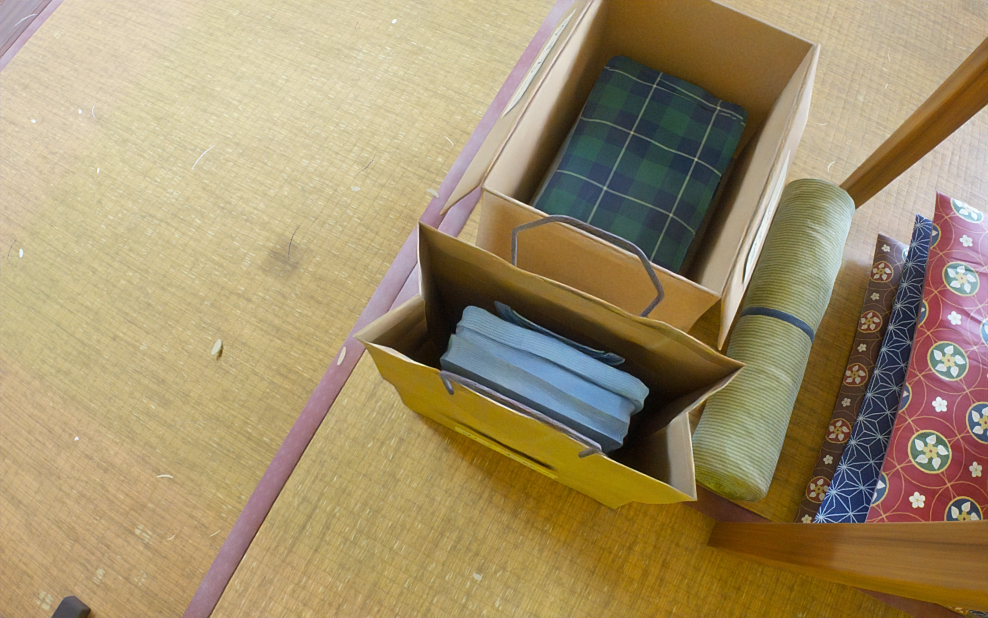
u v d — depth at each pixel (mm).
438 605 630
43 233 777
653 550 646
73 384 709
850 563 372
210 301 742
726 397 627
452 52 862
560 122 726
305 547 649
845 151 808
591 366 424
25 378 711
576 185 629
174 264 759
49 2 920
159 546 648
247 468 677
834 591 627
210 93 846
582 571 640
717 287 512
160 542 650
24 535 649
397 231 770
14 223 783
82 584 633
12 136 831
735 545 569
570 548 648
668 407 548
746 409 610
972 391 527
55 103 848
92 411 698
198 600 629
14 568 636
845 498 565
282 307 739
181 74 859
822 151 808
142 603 628
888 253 714
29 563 639
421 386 465
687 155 638
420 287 413
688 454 375
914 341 575
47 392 705
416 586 637
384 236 768
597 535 652
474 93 838
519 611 628
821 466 639
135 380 710
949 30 887
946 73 858
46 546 646
